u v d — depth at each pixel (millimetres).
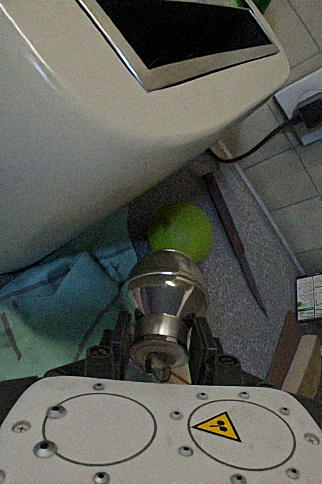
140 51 157
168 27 139
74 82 69
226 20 186
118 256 266
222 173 444
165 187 356
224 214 399
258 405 88
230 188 448
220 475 58
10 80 67
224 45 215
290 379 421
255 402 90
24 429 73
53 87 67
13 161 82
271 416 82
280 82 177
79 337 221
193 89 103
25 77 66
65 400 82
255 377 126
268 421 79
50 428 69
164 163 98
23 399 80
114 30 82
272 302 455
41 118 71
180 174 380
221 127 113
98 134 76
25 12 63
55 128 73
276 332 445
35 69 65
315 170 409
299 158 411
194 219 278
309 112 331
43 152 78
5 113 72
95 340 225
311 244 496
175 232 273
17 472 53
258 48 167
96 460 59
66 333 216
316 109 324
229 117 116
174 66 98
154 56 181
